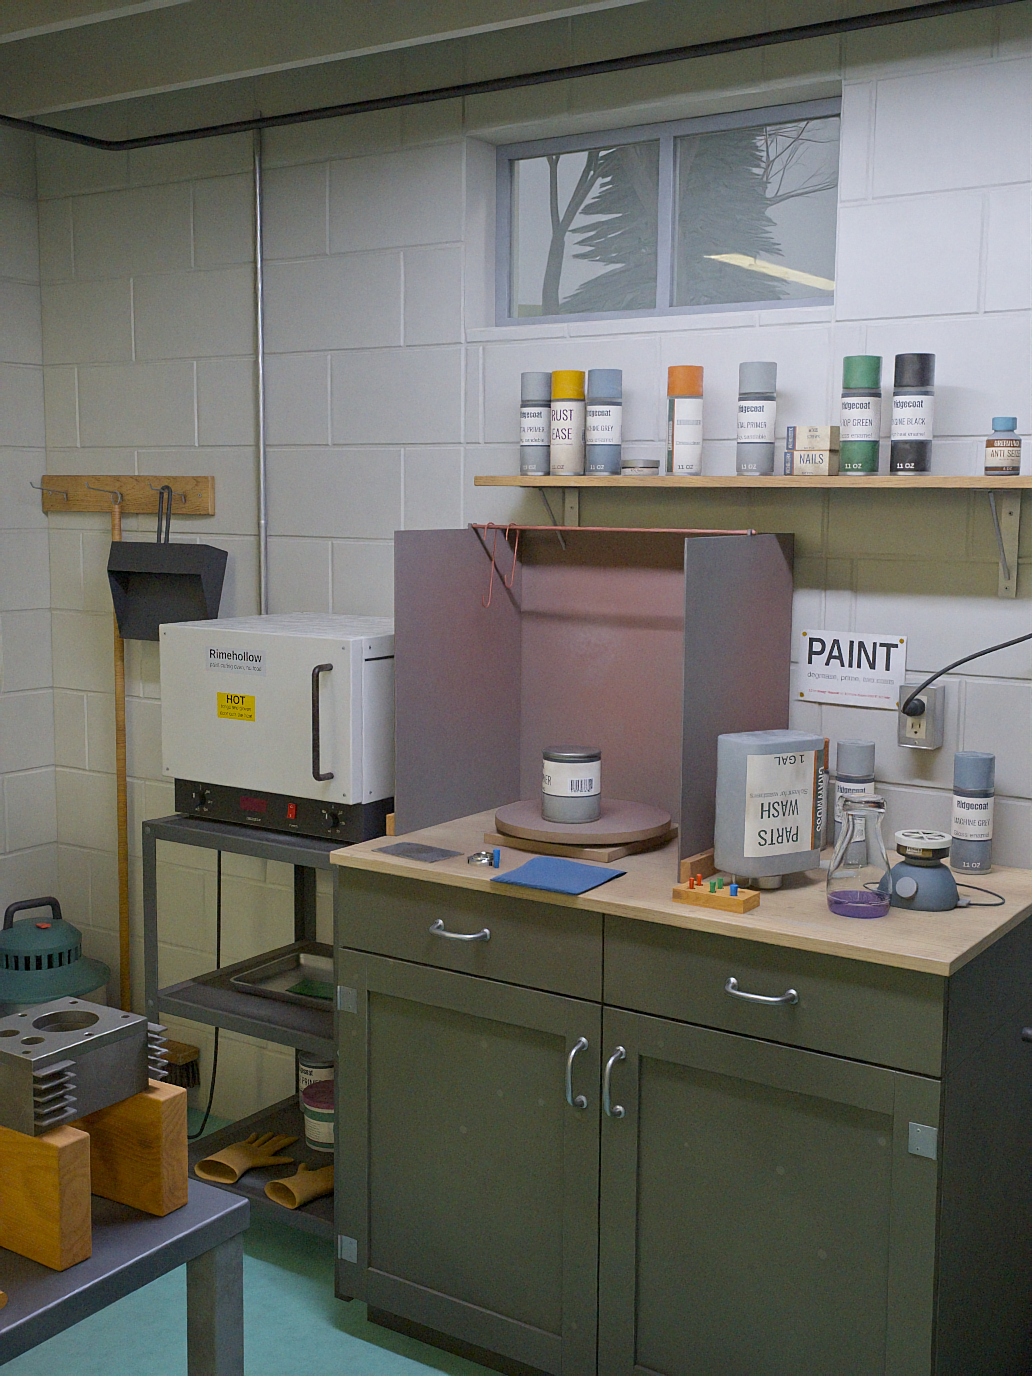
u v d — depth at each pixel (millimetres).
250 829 3112
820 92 2817
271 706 2999
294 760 2980
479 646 3049
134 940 3959
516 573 3137
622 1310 2514
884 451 2743
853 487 2570
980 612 2676
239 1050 3786
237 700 3047
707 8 2849
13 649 3933
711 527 2944
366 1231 2808
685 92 2888
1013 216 2584
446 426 3263
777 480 2642
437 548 2912
